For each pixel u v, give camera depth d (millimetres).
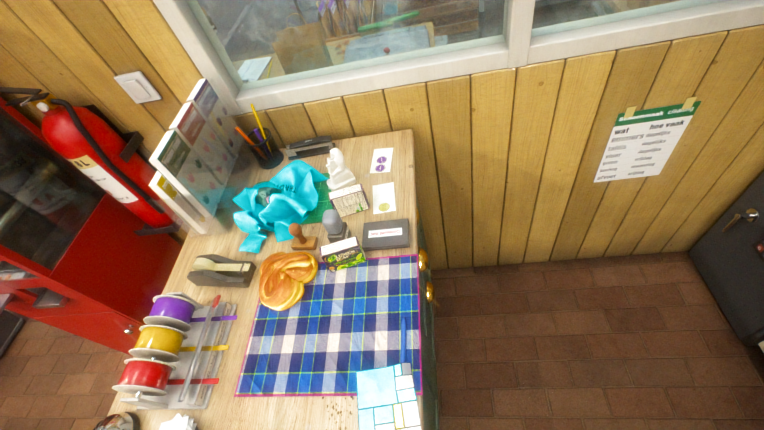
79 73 968
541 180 1259
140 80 969
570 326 1507
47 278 1063
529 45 876
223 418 665
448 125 1076
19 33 884
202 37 905
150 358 713
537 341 1497
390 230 830
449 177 1258
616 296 1541
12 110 1013
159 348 676
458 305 1665
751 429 1195
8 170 1092
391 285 760
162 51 911
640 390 1321
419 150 1161
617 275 1595
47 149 1112
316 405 646
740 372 1294
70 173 1175
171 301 728
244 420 655
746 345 1335
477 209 1399
